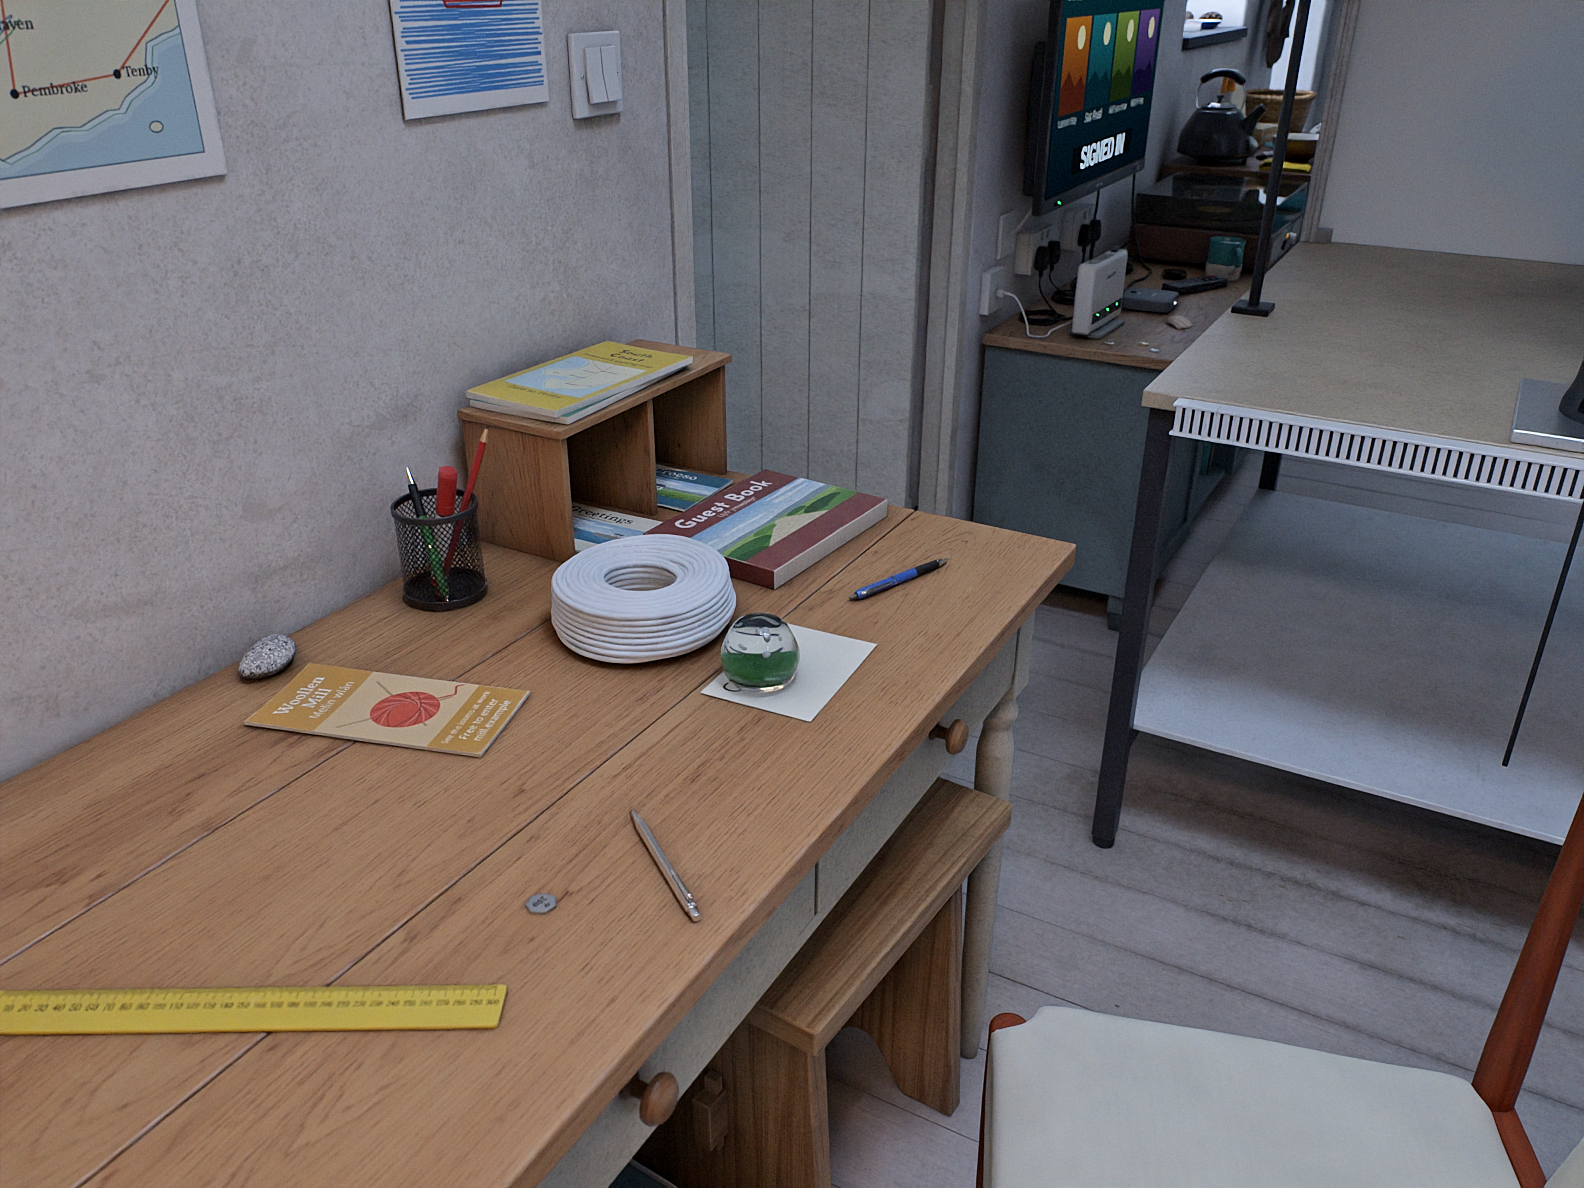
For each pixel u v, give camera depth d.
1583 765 1.908
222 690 1.098
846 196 2.503
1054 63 2.355
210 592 1.123
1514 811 1.803
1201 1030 1.115
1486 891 1.999
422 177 1.228
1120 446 2.581
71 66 0.911
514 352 1.401
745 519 1.383
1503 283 2.330
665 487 1.516
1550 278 2.369
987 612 1.236
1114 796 2.040
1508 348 1.937
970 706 1.282
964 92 2.342
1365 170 2.590
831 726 1.051
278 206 1.094
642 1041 0.752
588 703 1.082
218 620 1.137
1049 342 2.560
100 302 0.975
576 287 1.469
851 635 1.192
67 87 0.912
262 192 1.077
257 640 1.181
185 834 0.918
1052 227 2.791
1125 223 3.428
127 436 1.020
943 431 2.641
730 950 0.832
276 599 1.189
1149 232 3.195
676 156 1.581
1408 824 2.154
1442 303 2.191
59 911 0.843
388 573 1.309
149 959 0.803
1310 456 1.638
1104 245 3.302
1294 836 2.123
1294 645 2.239
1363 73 2.524
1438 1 2.417
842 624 1.212
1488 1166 1.010
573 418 1.275
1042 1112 1.029
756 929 0.861
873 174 2.457
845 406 2.695
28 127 0.895
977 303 2.600
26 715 0.998
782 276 2.646
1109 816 2.060
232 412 1.101
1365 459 1.606
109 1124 0.689
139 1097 0.706
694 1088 1.355
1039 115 2.434
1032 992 1.799
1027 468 2.703
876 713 1.069
